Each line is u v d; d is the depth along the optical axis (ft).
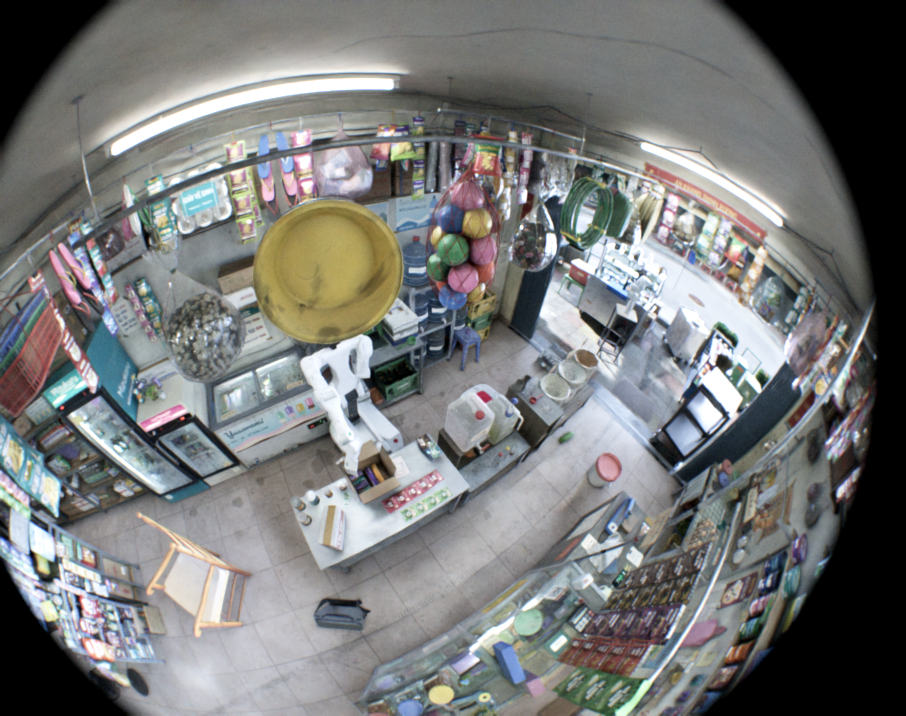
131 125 1.273
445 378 11.534
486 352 12.650
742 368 8.673
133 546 4.964
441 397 10.838
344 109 4.543
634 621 1.206
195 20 0.354
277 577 5.806
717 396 6.122
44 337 0.908
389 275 2.199
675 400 10.221
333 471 8.543
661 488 7.283
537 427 7.575
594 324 14.398
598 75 1.388
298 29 0.919
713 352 8.506
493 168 3.919
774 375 3.479
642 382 11.178
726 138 1.016
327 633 4.772
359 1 0.692
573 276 15.250
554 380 8.464
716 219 3.842
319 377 5.641
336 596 5.646
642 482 7.638
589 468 8.383
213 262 5.755
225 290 5.697
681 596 0.980
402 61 2.063
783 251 2.307
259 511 7.255
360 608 5.347
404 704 1.843
